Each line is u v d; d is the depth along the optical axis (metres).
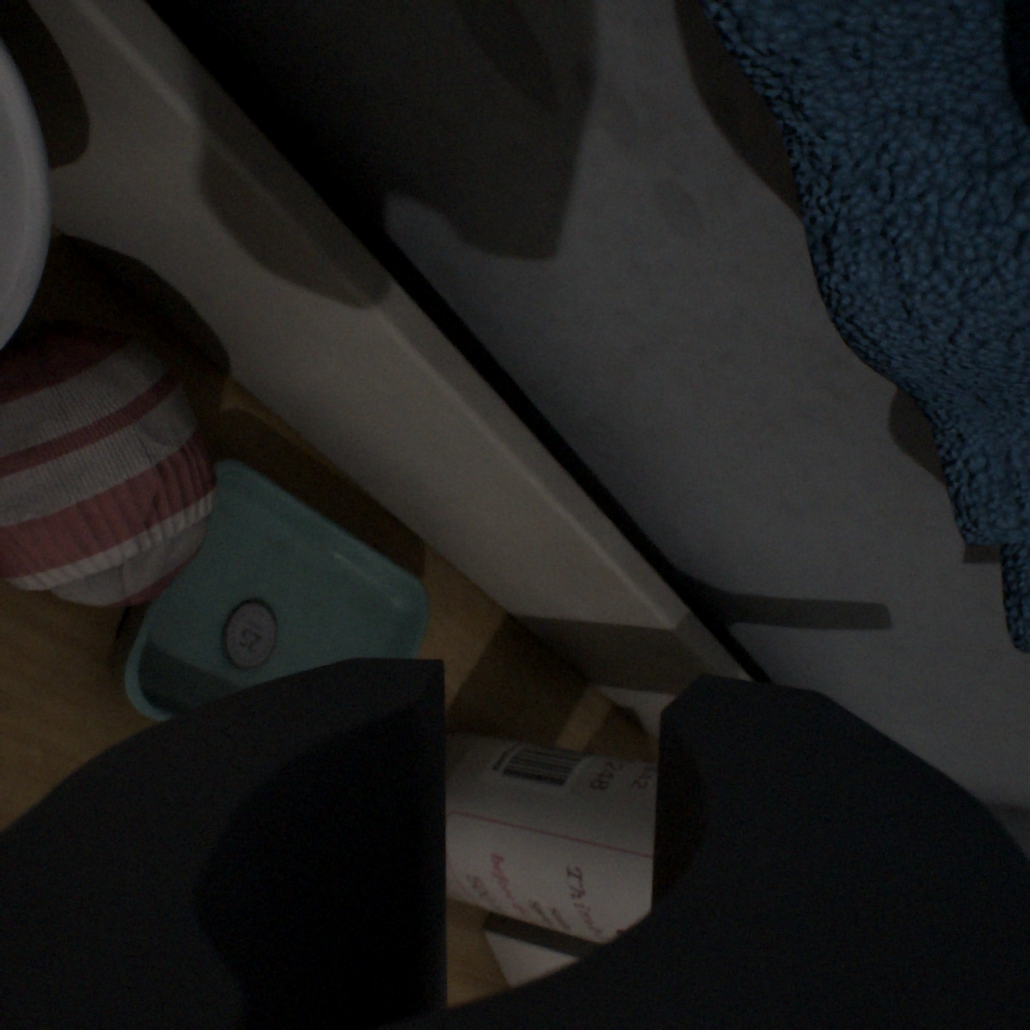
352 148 0.319
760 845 0.079
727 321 0.337
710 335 0.346
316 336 0.346
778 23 0.138
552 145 0.292
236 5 0.282
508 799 0.445
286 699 0.112
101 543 0.292
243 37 0.292
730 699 0.119
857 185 0.165
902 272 0.172
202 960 0.066
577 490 0.415
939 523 0.406
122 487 0.291
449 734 0.492
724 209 0.294
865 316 0.184
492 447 0.377
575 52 0.262
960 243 0.163
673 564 0.515
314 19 0.278
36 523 0.285
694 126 0.271
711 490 0.438
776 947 0.067
